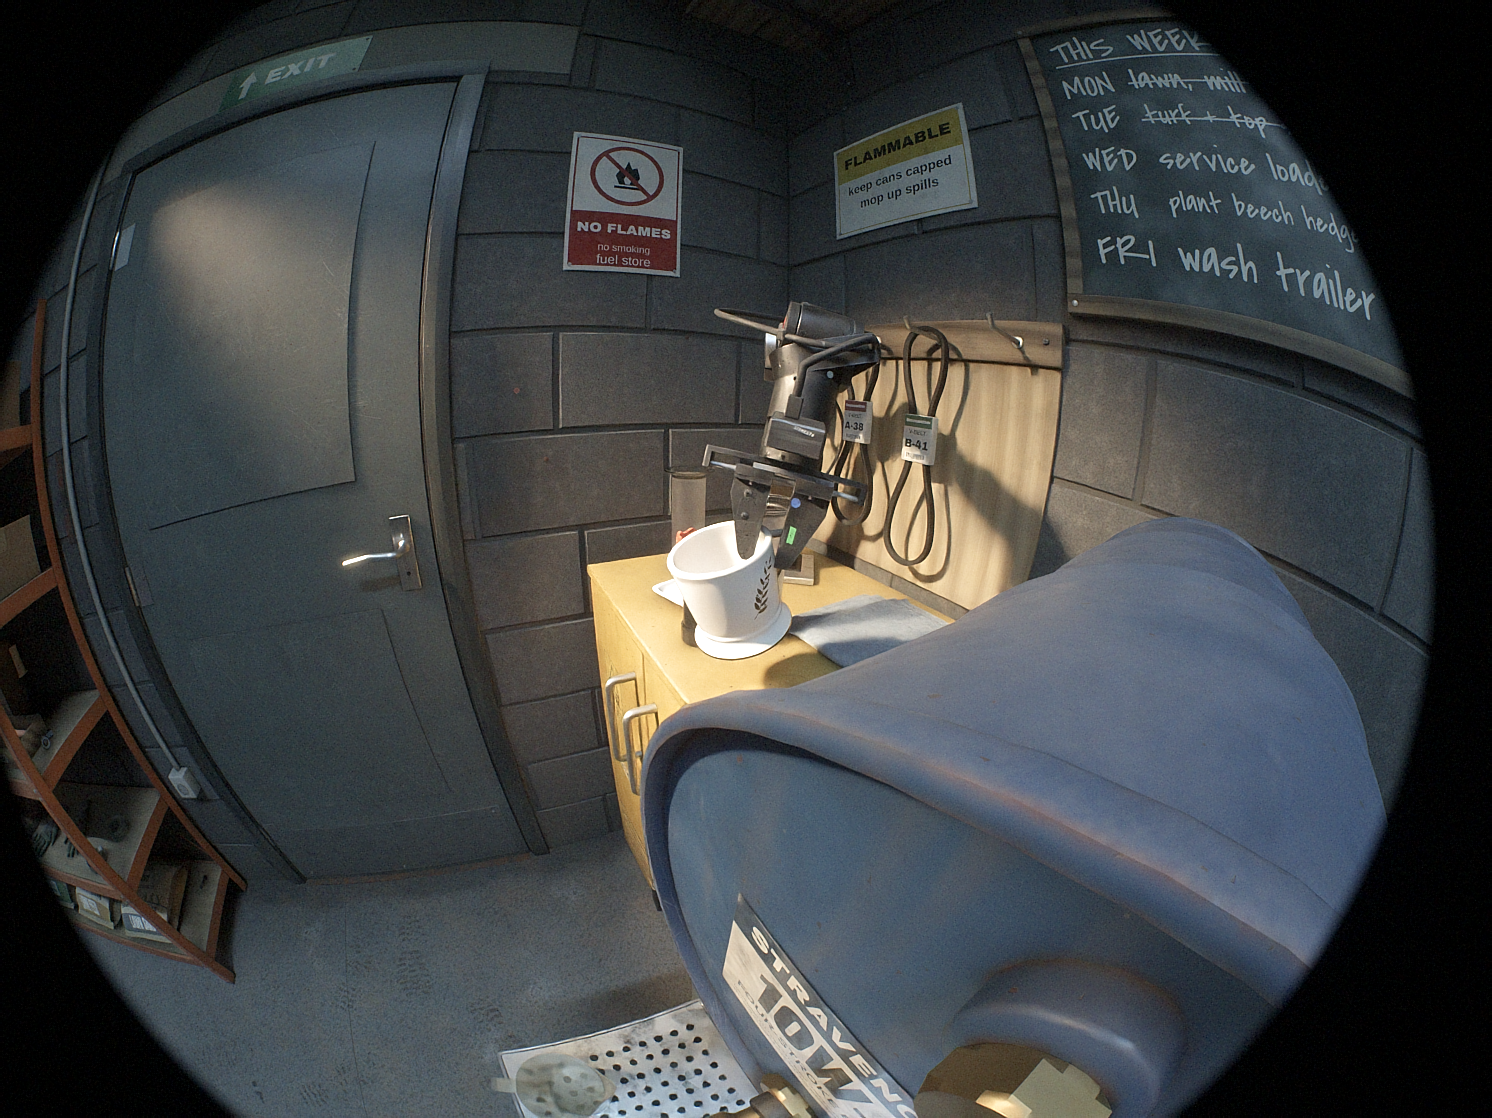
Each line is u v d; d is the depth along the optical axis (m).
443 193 0.493
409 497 0.691
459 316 0.621
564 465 0.816
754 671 0.521
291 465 0.547
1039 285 0.410
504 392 0.713
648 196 0.672
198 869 0.460
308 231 0.396
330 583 0.652
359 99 0.298
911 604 0.673
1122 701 0.054
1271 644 0.053
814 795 0.093
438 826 0.926
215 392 0.407
